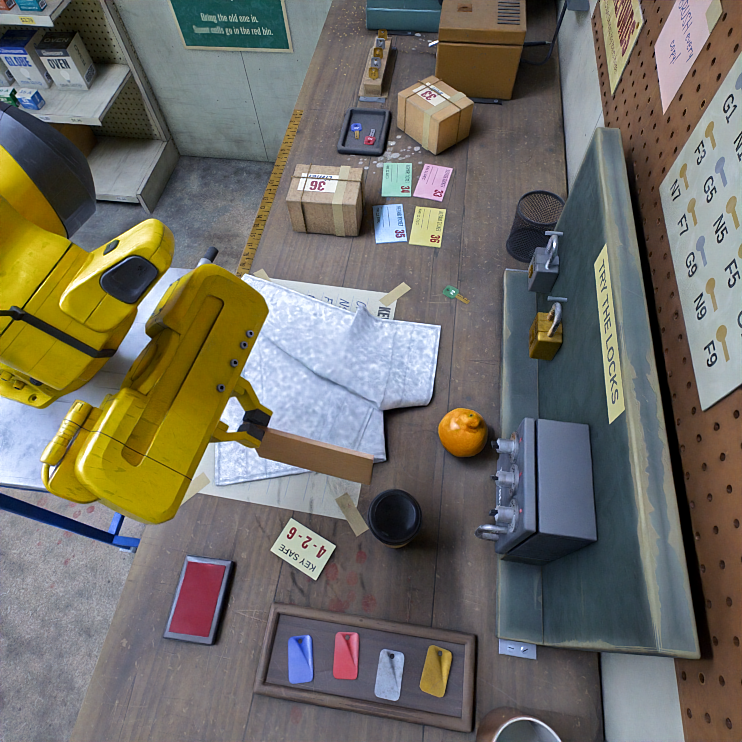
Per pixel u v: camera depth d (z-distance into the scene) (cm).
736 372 36.9
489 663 59.4
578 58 103.1
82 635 144.3
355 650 59.8
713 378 39.7
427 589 63.6
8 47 186.8
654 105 57.7
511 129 107.7
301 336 80.8
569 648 53.7
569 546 49.9
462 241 92.3
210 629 61.0
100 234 222.9
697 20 49.6
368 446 72.0
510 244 89.1
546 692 57.8
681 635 34.3
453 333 82.5
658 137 55.8
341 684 58.3
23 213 34.5
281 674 59.0
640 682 50.0
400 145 106.2
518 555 58.6
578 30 105.8
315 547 66.2
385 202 98.0
